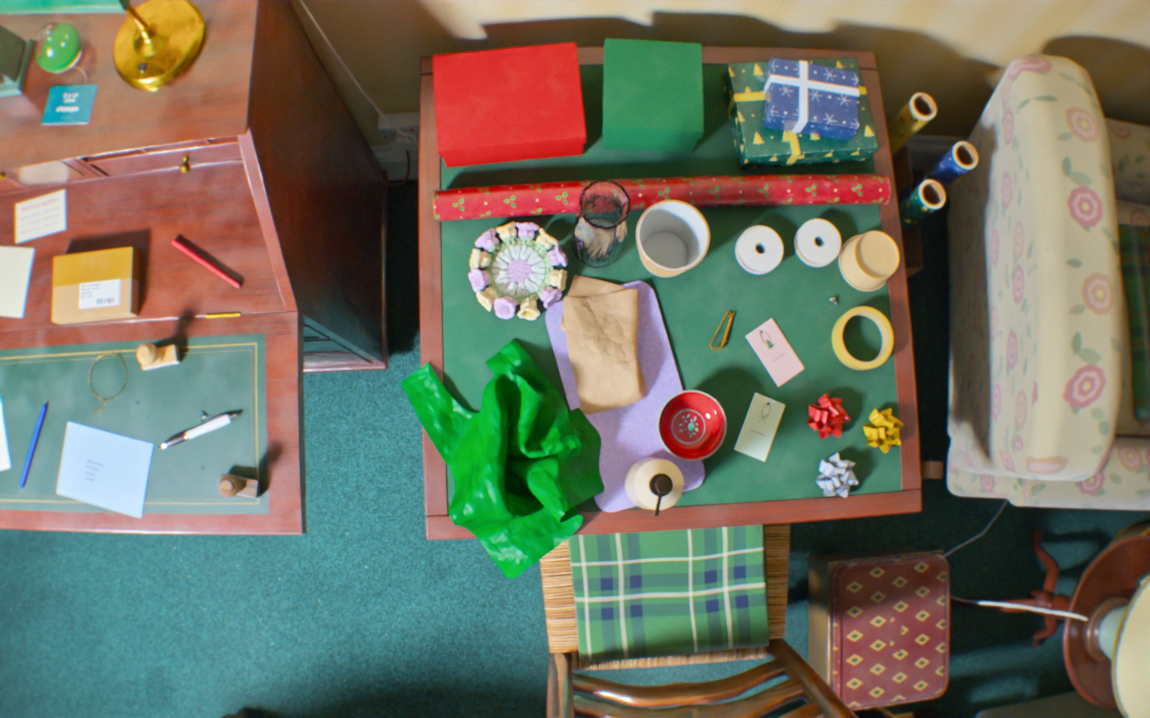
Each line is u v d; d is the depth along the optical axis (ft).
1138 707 3.723
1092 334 3.771
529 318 4.401
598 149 4.511
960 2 4.166
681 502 4.329
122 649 6.432
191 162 4.191
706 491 4.334
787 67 4.190
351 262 5.389
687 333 4.414
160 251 4.223
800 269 4.448
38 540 6.518
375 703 6.408
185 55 3.319
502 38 4.702
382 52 4.767
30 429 4.127
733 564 4.876
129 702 6.385
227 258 4.218
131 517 4.085
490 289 4.365
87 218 4.243
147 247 4.225
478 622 6.477
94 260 4.114
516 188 4.342
